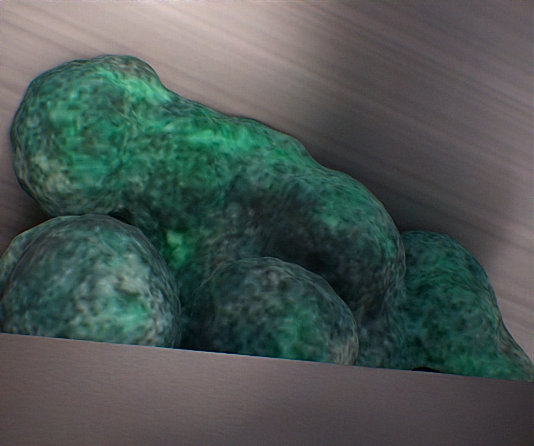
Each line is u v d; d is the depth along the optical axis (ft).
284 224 0.447
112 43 0.482
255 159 0.464
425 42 0.491
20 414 0.216
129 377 0.240
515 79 0.502
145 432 0.214
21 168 0.449
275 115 0.501
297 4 0.480
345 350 0.411
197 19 0.480
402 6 0.484
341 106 0.502
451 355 0.467
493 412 0.240
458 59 0.496
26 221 0.515
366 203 0.458
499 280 0.546
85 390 0.231
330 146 0.509
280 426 0.222
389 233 0.461
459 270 0.498
